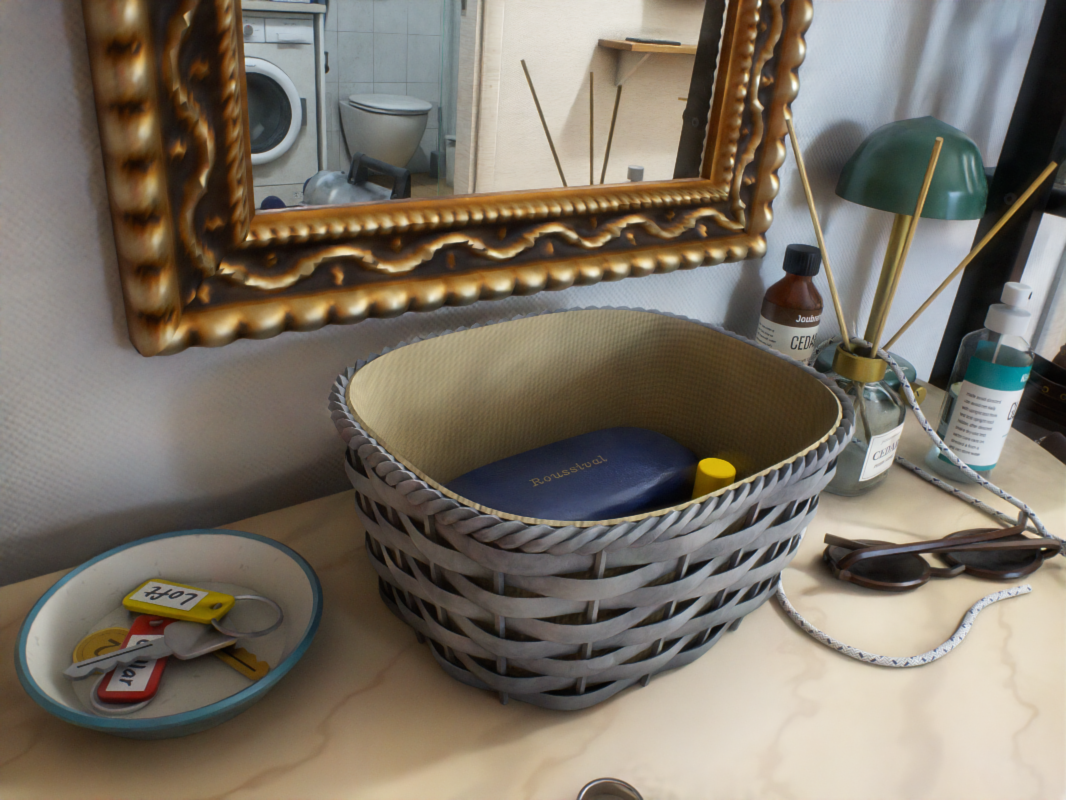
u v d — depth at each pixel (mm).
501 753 291
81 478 365
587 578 276
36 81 295
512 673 308
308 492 443
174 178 318
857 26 556
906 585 389
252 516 428
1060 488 497
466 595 280
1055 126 539
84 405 354
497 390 420
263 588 351
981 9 637
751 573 328
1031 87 546
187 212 323
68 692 288
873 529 441
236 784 270
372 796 271
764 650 349
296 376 410
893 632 365
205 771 274
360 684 316
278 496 432
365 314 382
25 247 315
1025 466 520
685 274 553
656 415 453
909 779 291
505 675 298
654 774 287
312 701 306
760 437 405
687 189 492
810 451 311
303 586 337
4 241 310
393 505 289
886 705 324
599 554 260
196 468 398
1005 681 340
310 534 401
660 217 490
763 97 497
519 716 307
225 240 340
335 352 418
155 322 329
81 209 322
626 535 256
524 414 437
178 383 375
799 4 471
